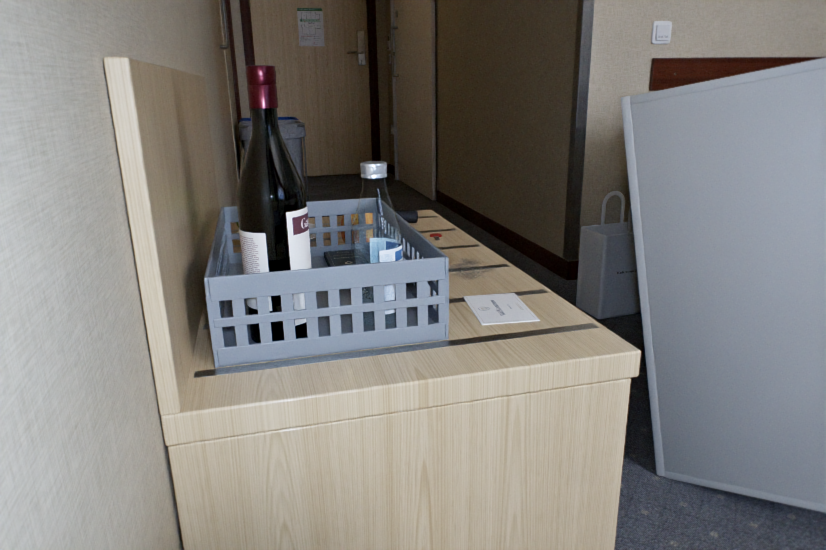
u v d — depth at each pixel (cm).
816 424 103.8
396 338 69.0
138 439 46.8
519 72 276.7
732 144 101.8
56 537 28.7
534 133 267.6
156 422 54.2
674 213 110.6
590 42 223.9
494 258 103.4
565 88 237.7
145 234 50.5
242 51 504.0
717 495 119.1
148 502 48.2
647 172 111.9
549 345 68.8
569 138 238.2
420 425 62.6
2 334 25.0
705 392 114.8
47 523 27.8
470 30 331.9
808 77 92.9
